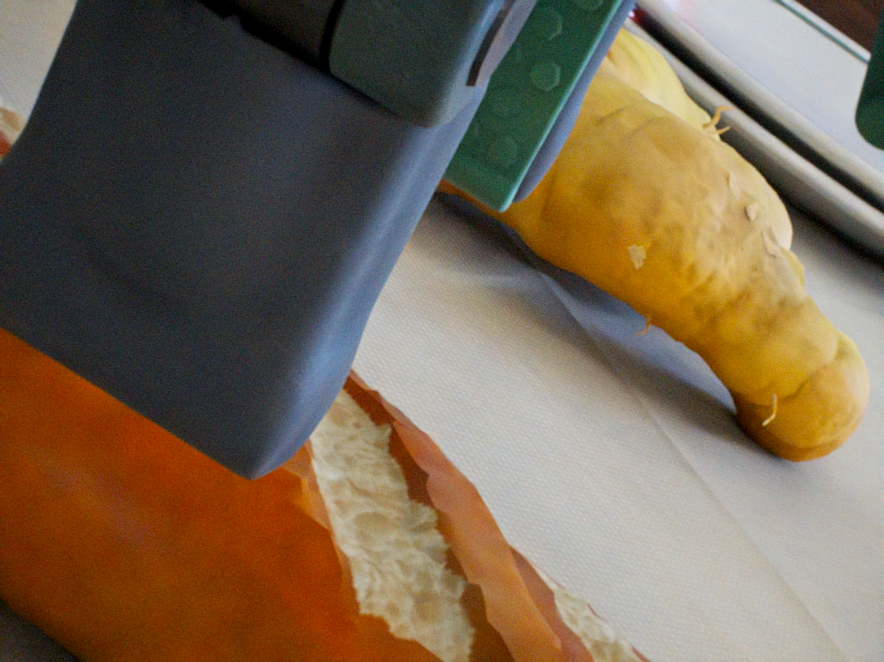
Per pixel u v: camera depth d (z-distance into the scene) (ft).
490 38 0.380
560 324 1.092
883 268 1.742
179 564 0.537
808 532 1.052
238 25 0.390
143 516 0.539
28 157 0.435
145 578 0.540
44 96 0.430
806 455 1.108
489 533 0.584
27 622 0.582
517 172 0.646
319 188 0.415
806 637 0.928
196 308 0.432
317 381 0.441
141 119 0.411
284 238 0.421
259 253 0.422
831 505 1.113
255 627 0.530
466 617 0.546
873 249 1.666
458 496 0.591
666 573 0.894
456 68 0.374
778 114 1.572
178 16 0.397
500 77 0.638
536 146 0.642
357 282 0.433
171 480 0.539
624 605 0.839
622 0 0.627
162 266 0.424
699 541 0.949
